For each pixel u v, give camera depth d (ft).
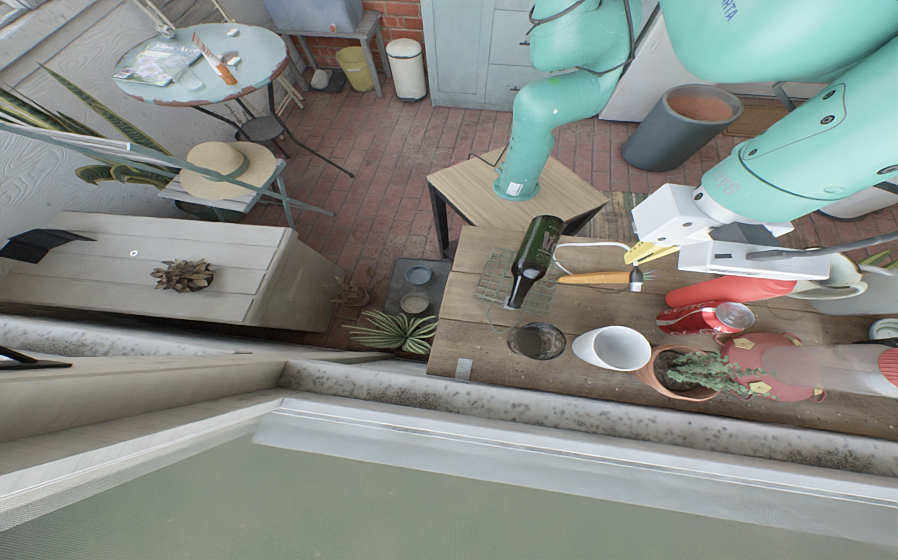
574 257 1.801
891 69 0.408
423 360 4.038
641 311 1.655
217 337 3.552
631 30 1.279
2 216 2.978
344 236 4.881
